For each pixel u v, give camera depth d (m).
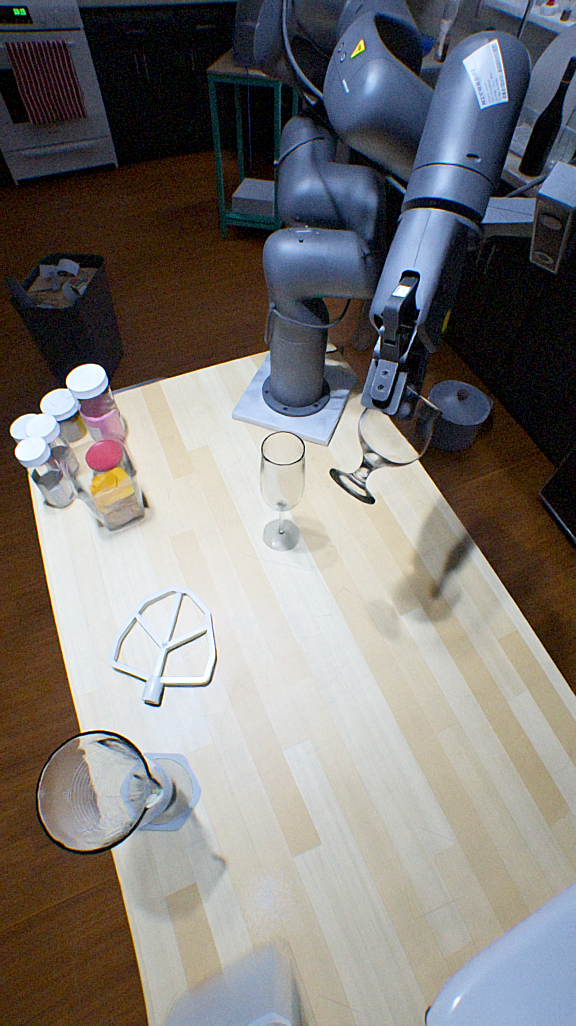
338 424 0.882
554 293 1.595
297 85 0.585
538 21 1.812
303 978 0.472
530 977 0.452
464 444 1.996
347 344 2.379
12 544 1.749
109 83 2.972
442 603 0.708
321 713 0.622
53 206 3.115
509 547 1.807
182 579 0.716
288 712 0.622
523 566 1.766
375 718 0.620
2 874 1.214
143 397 0.905
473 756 0.596
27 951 1.135
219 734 0.604
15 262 2.739
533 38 1.888
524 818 0.557
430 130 0.361
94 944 1.145
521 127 1.700
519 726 0.616
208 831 0.544
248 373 0.945
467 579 0.729
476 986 0.448
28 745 1.391
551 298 1.615
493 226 0.372
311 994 0.466
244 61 2.128
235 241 2.877
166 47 2.954
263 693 0.634
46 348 1.909
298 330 0.720
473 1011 0.438
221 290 2.594
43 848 1.250
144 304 2.517
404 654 0.666
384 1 0.459
